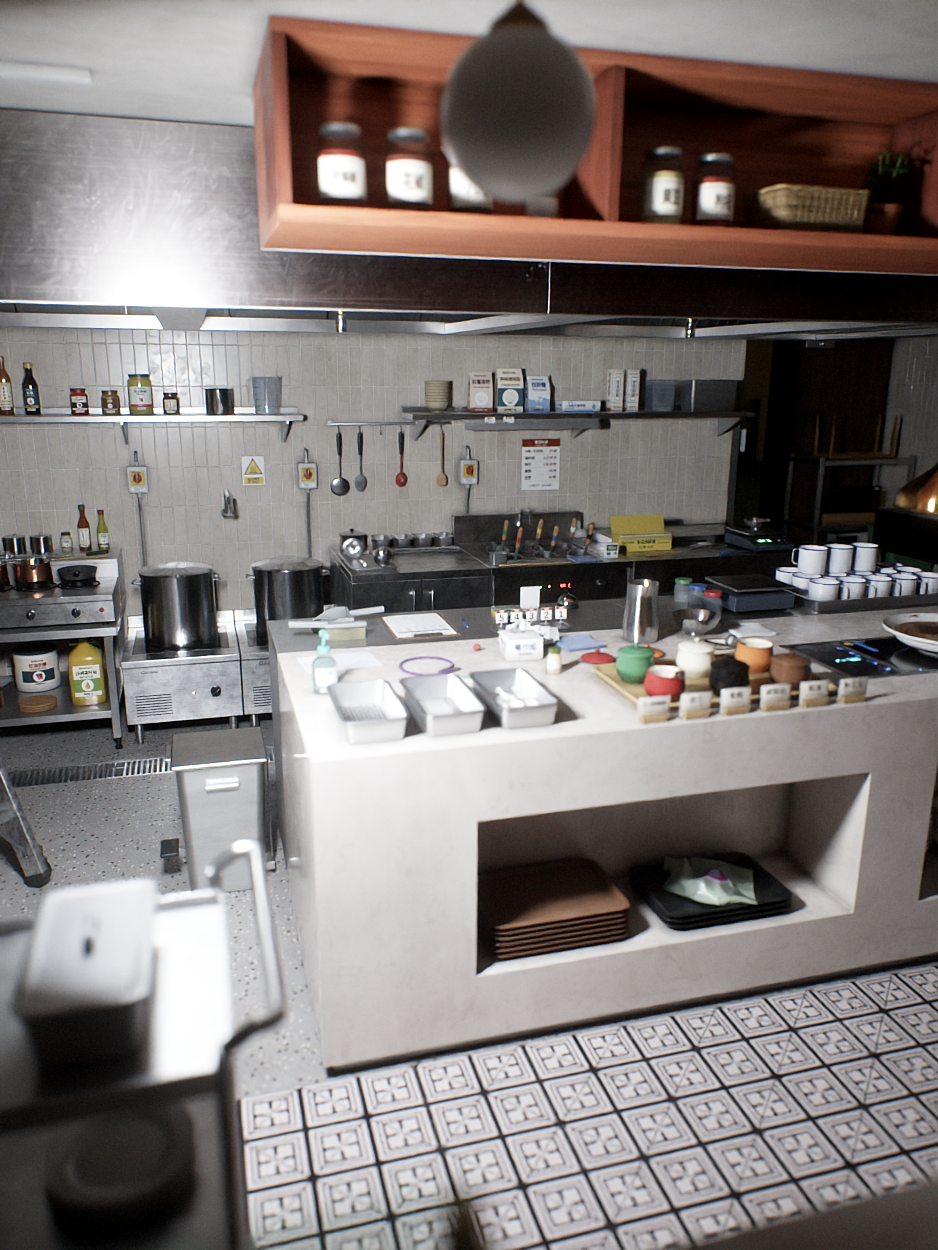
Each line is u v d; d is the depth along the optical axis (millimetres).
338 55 2185
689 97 2503
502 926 2575
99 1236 1423
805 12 1993
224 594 5404
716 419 5969
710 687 2717
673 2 1942
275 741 3501
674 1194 2165
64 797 4138
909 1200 1073
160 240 2961
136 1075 1281
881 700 2701
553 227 2293
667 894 2871
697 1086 2490
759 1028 2711
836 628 3457
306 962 2799
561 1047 2630
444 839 2409
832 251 2624
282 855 3656
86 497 5074
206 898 1681
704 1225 2087
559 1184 2189
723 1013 2775
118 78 2476
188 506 5230
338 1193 2161
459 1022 2564
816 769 2679
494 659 3061
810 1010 2789
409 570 4855
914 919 2932
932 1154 2281
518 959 2615
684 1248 1012
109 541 5162
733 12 1994
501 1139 2315
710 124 2637
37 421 4664
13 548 4859
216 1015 1400
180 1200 1484
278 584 4824
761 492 8038
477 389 5353
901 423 7885
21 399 4871
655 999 2731
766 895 2869
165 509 5200
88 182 2868
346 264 3128
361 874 2370
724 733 2562
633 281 3409
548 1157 2263
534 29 1393
